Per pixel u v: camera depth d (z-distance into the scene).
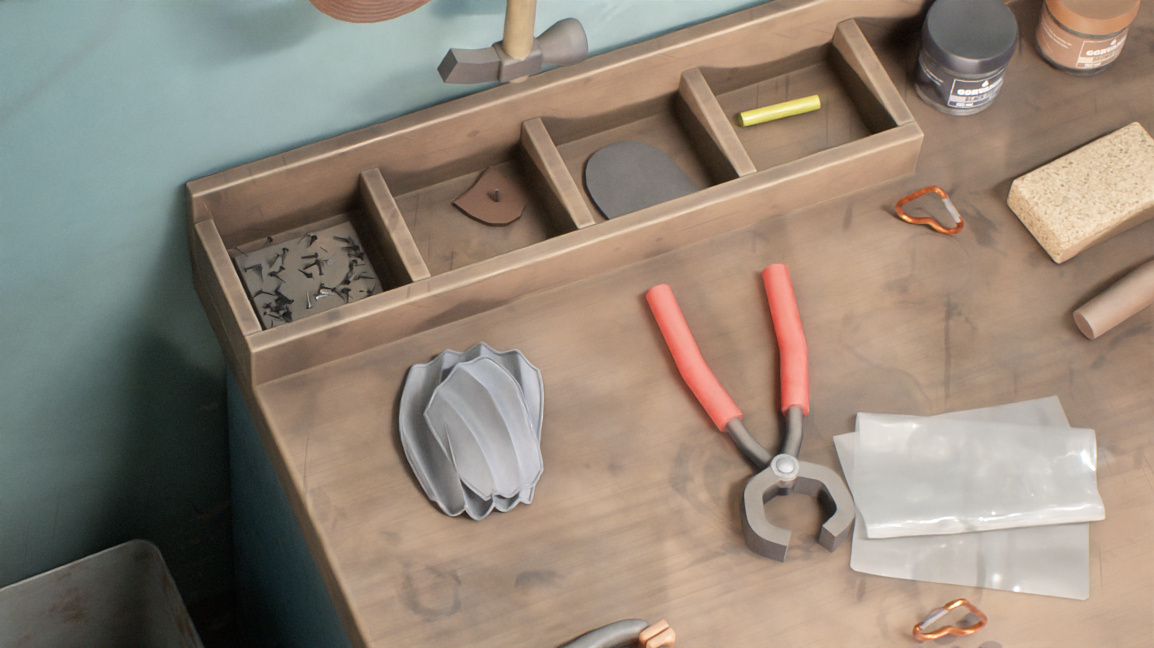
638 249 2.192
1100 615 2.060
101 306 2.233
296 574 2.314
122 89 2.044
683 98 2.255
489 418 2.093
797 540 2.086
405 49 2.127
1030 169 2.258
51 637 2.475
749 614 2.055
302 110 2.138
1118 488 2.113
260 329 2.116
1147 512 2.104
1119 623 2.057
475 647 2.037
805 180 2.204
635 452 2.121
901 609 2.059
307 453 2.115
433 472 2.107
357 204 2.221
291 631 2.410
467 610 2.052
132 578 2.455
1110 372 2.164
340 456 2.115
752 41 2.249
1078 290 2.201
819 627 2.051
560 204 2.189
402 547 2.077
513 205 2.226
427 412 2.110
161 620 2.502
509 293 2.173
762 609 2.057
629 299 2.190
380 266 2.201
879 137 2.215
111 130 2.074
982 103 2.274
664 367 2.159
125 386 2.328
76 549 2.490
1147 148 2.234
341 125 2.169
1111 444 2.132
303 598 2.316
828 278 2.203
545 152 2.202
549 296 2.190
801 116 2.281
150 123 2.084
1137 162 2.227
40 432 2.334
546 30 2.089
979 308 2.191
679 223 2.185
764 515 2.071
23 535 2.442
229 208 2.165
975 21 2.248
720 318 2.183
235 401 2.335
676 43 2.219
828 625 2.052
